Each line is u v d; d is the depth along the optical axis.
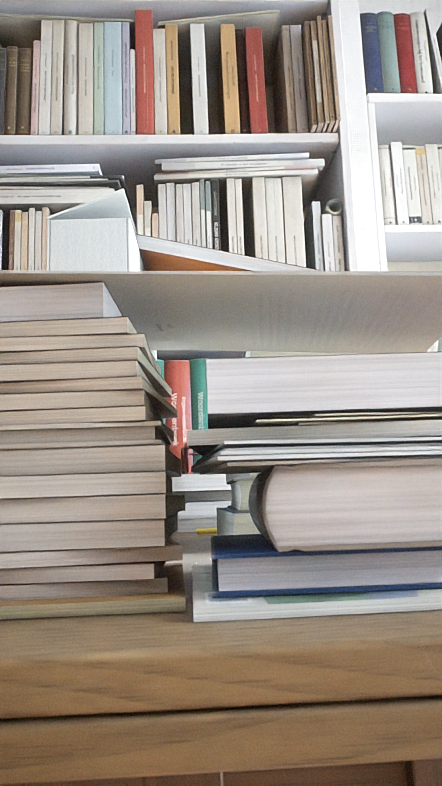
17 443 0.294
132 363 0.300
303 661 0.205
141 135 1.167
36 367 0.299
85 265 0.508
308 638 0.213
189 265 0.598
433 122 1.704
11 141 1.152
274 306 0.353
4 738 0.196
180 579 0.332
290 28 1.222
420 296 0.327
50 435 0.295
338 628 0.226
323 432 0.289
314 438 0.288
